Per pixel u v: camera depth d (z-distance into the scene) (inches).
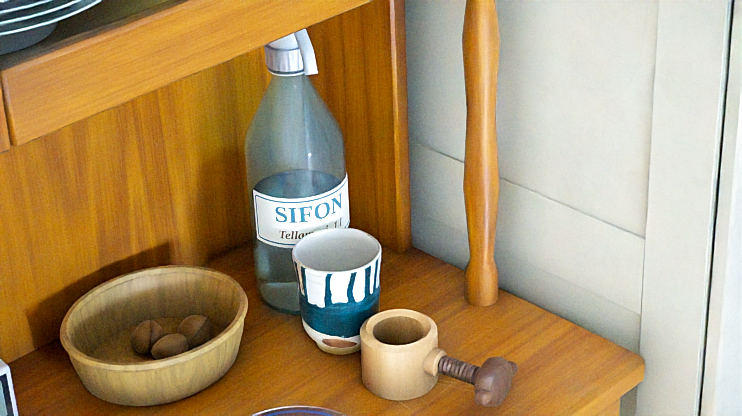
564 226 57.89
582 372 55.37
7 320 56.42
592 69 54.10
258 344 57.62
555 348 56.70
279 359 56.74
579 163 56.26
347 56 60.27
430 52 59.75
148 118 57.97
